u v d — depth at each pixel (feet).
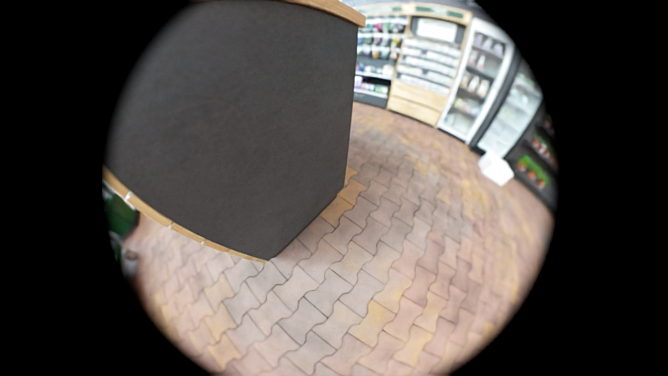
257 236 1.226
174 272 1.315
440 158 3.946
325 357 0.879
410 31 3.827
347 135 1.715
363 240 2.202
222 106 0.483
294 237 2.172
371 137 4.675
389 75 5.815
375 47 5.391
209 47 0.268
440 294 1.344
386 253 2.007
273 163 0.982
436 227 2.244
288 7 0.354
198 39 0.209
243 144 0.698
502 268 1.199
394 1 2.964
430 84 4.639
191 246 1.817
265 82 0.590
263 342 0.953
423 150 4.235
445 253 1.836
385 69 5.705
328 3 0.432
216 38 0.262
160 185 0.351
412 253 1.951
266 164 0.929
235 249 1.017
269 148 0.880
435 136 5.205
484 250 1.645
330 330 1.189
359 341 1.048
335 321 1.288
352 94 1.304
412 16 3.151
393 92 6.147
